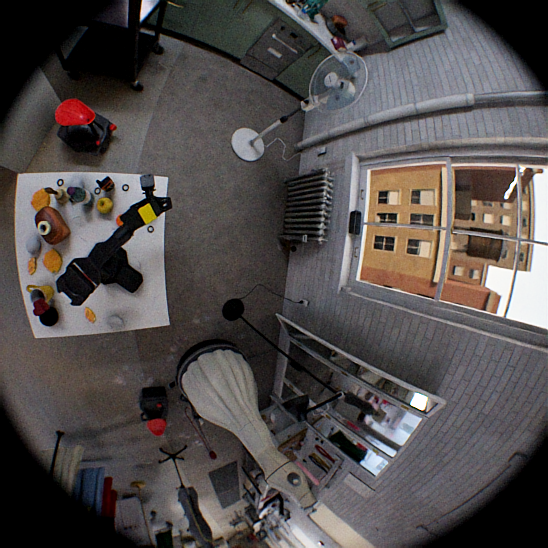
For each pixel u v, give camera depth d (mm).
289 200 1984
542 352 377
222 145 1518
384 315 1352
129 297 711
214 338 1832
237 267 1887
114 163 963
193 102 1215
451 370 865
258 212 1931
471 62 485
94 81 592
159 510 1259
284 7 622
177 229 1433
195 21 688
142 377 1334
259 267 2065
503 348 603
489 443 459
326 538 1197
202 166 1452
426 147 1062
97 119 676
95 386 999
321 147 1876
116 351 1166
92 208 535
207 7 568
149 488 1230
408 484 794
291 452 1858
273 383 2580
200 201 1517
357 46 1116
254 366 2267
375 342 1394
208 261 1674
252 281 2036
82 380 915
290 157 2058
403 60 927
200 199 1513
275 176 1978
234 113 1496
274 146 1885
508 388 504
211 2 527
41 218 326
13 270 503
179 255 1484
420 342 1091
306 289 2078
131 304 720
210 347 1644
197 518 736
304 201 1783
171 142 1218
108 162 928
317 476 1688
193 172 1414
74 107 450
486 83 477
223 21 740
